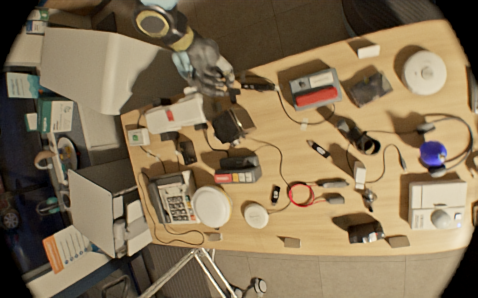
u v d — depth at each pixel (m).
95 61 0.957
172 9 0.376
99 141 1.692
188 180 0.829
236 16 1.516
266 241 0.777
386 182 0.580
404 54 0.508
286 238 0.738
